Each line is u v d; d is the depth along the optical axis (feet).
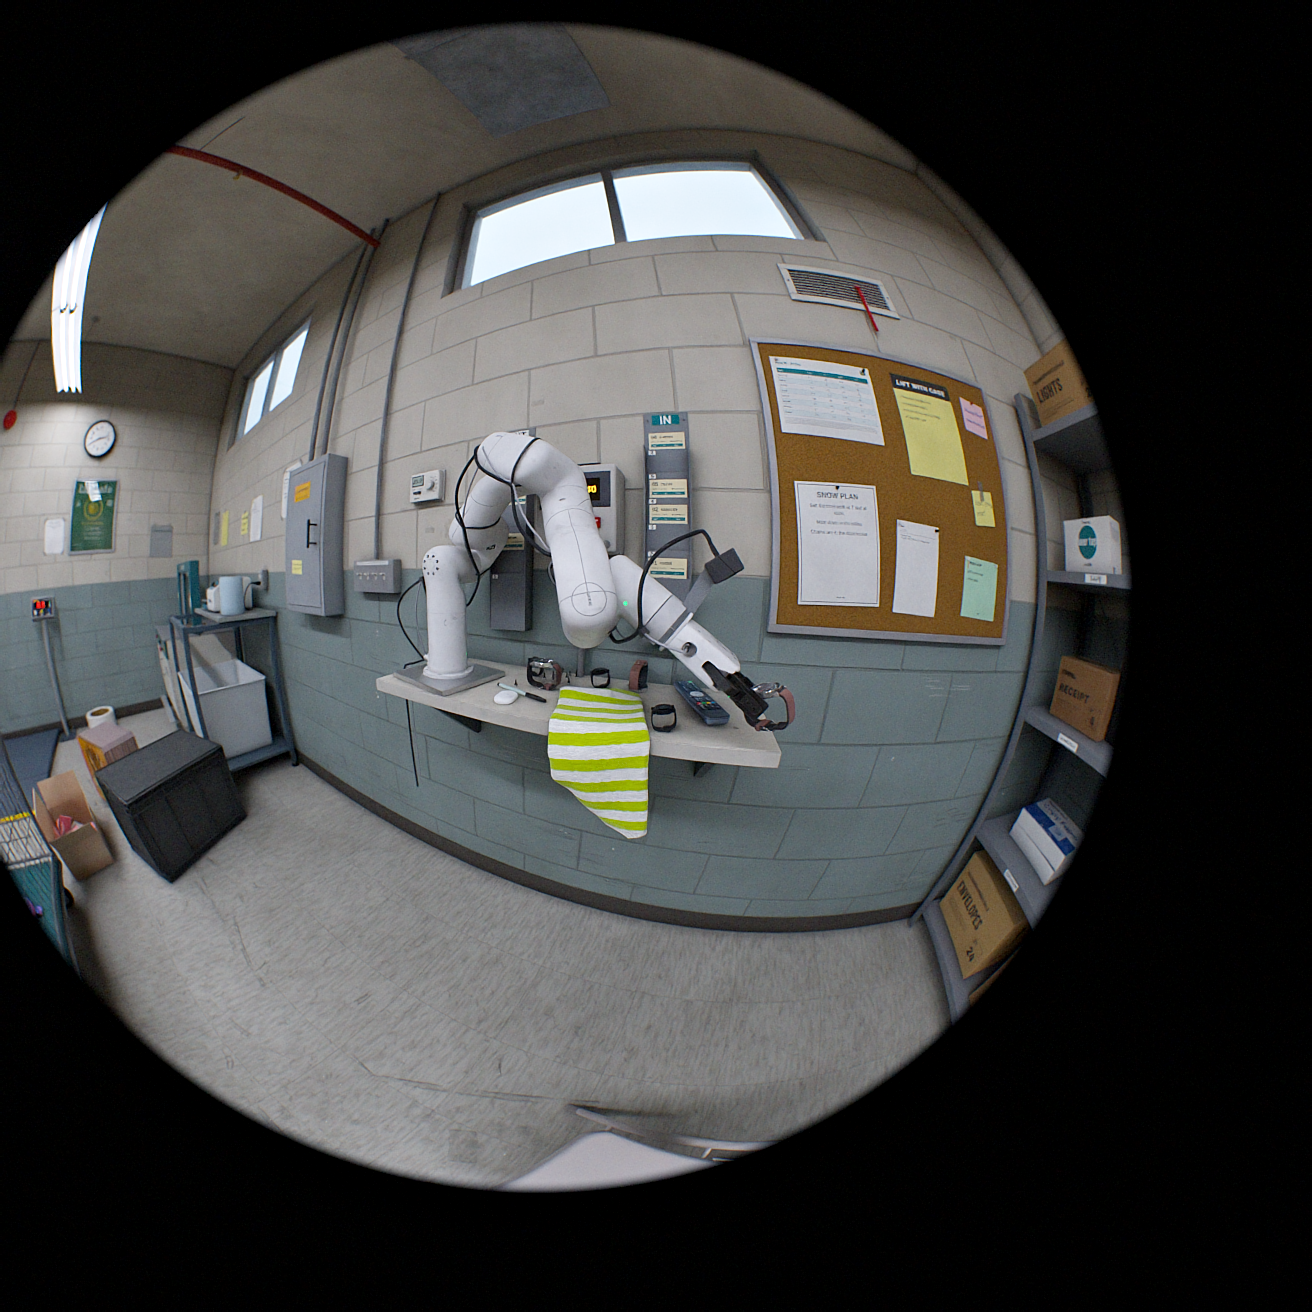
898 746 1.693
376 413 3.670
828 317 1.551
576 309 2.500
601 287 2.362
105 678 4.330
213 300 3.608
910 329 1.141
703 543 2.351
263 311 4.892
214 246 2.082
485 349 2.943
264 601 5.462
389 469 3.610
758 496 2.133
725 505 2.248
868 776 1.818
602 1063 1.028
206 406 6.400
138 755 2.427
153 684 5.852
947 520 1.369
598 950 2.407
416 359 3.341
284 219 2.404
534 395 2.782
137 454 4.712
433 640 2.543
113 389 3.183
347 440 3.948
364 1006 1.416
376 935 2.359
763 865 2.230
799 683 2.110
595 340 2.479
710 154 1.361
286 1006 1.058
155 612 6.012
